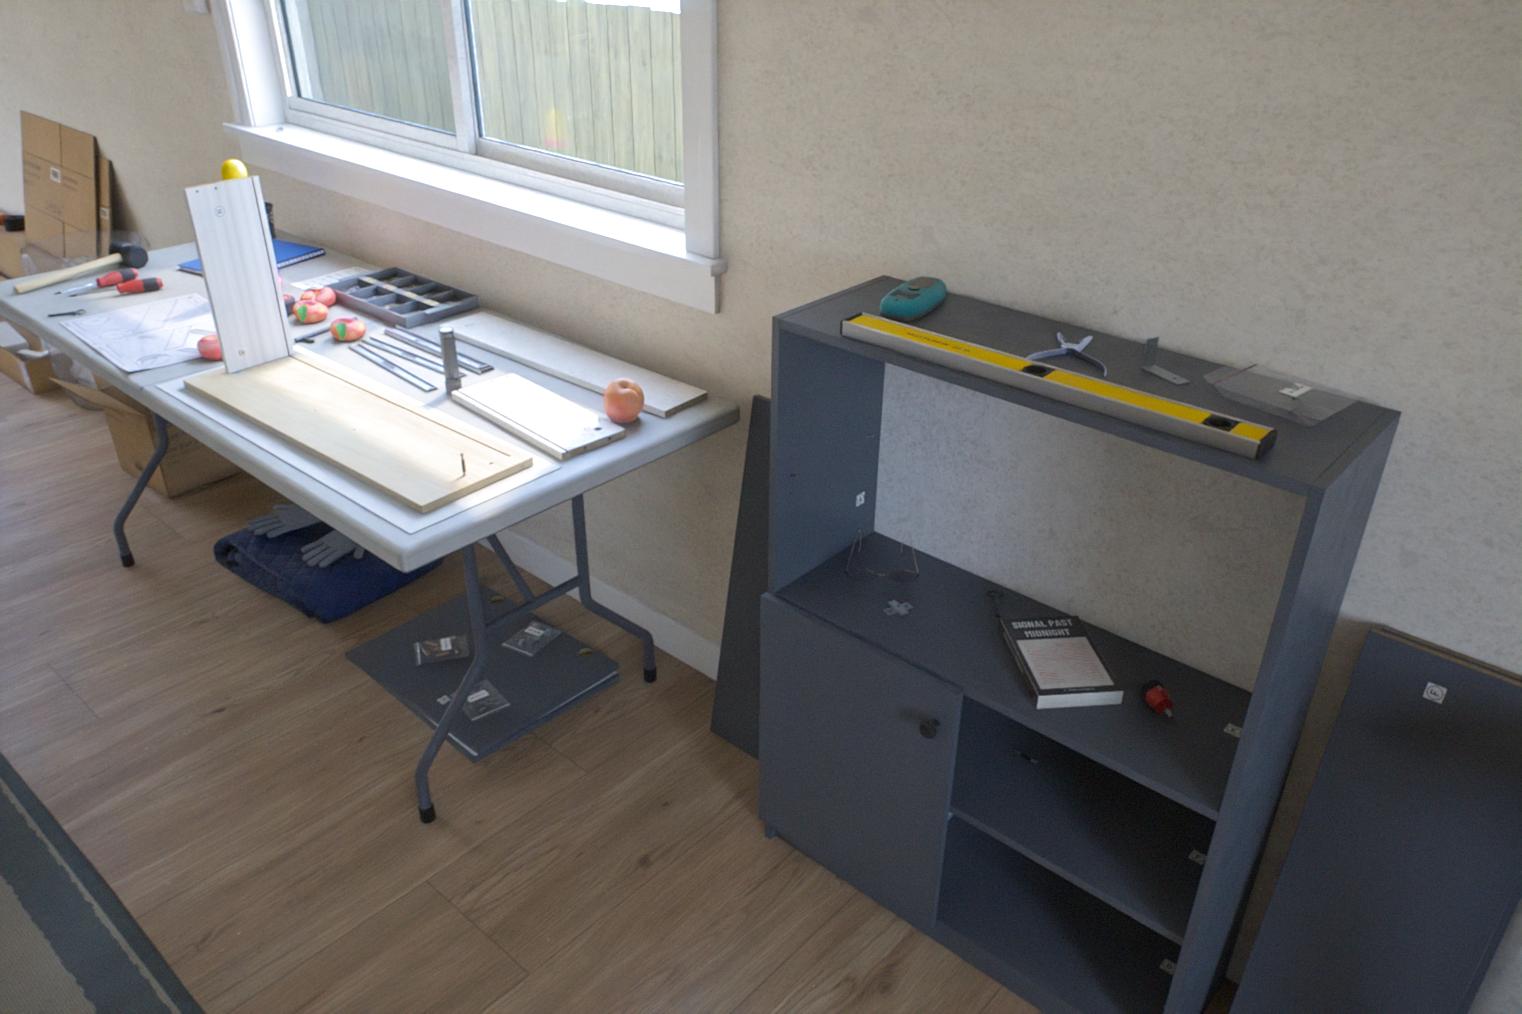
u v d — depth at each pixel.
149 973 1.908
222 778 2.325
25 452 3.601
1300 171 1.406
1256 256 1.478
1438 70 1.273
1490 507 1.400
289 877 2.100
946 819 1.816
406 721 2.487
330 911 2.032
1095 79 1.536
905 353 1.556
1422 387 1.402
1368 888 1.596
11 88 4.356
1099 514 1.758
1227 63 1.417
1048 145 1.615
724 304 2.173
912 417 1.938
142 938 1.970
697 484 2.428
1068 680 1.673
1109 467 1.716
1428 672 1.488
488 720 2.442
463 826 2.216
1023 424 1.792
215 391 2.164
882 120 1.785
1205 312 1.551
